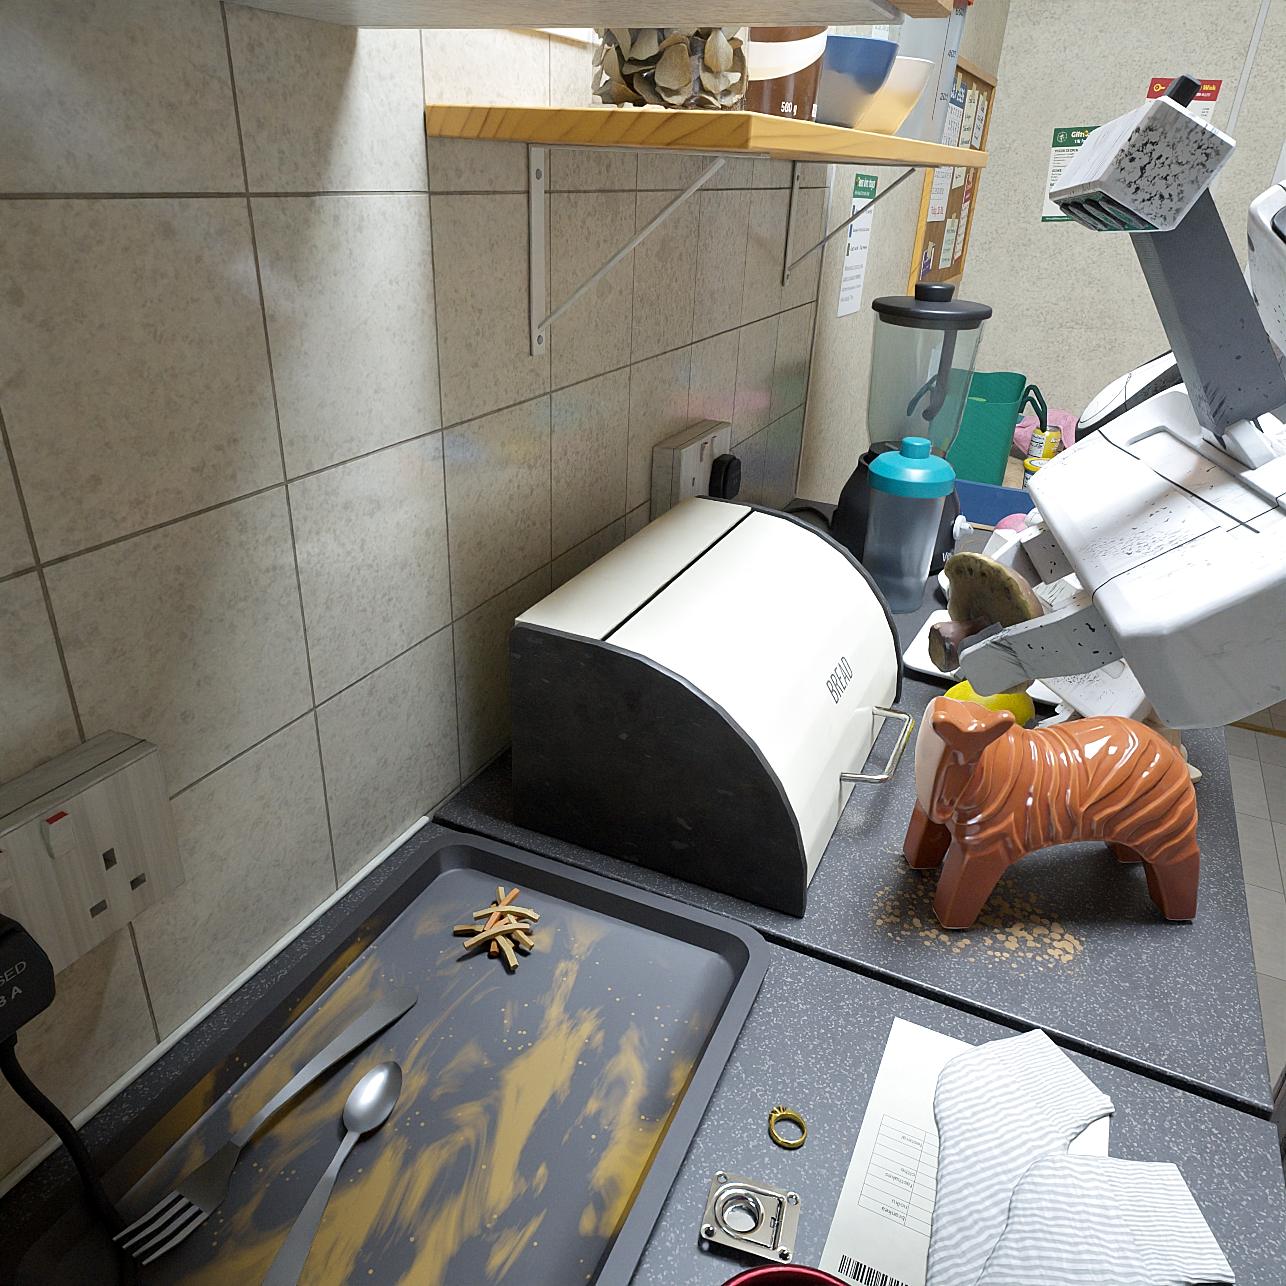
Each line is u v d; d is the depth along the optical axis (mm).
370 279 593
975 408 2029
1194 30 2235
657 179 904
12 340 410
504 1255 474
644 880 729
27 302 412
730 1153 531
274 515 564
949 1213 501
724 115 527
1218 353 306
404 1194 499
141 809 483
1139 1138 551
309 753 640
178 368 485
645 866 741
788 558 885
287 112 510
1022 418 2627
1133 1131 555
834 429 1737
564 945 660
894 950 674
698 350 1085
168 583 508
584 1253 476
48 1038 505
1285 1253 497
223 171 483
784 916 700
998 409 2007
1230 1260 492
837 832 791
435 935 663
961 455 2077
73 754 473
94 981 523
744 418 1279
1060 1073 581
